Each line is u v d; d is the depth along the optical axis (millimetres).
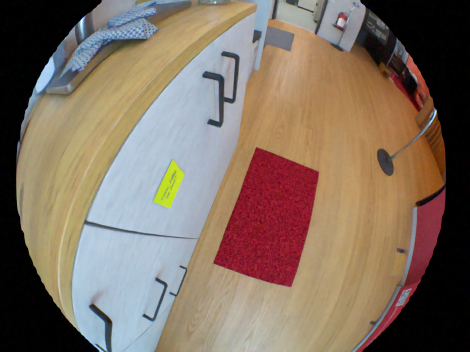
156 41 183
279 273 870
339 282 843
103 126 123
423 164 1321
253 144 1173
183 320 737
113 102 134
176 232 428
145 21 178
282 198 1037
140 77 148
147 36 183
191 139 319
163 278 428
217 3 289
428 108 1070
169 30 200
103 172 129
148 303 341
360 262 888
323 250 927
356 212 1026
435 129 1077
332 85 1545
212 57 253
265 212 1000
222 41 256
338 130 1289
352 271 867
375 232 970
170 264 463
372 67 2129
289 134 1226
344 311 749
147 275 301
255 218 985
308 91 1445
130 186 179
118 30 147
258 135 1204
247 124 1235
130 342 229
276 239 944
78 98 140
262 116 1273
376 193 1090
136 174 185
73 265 98
